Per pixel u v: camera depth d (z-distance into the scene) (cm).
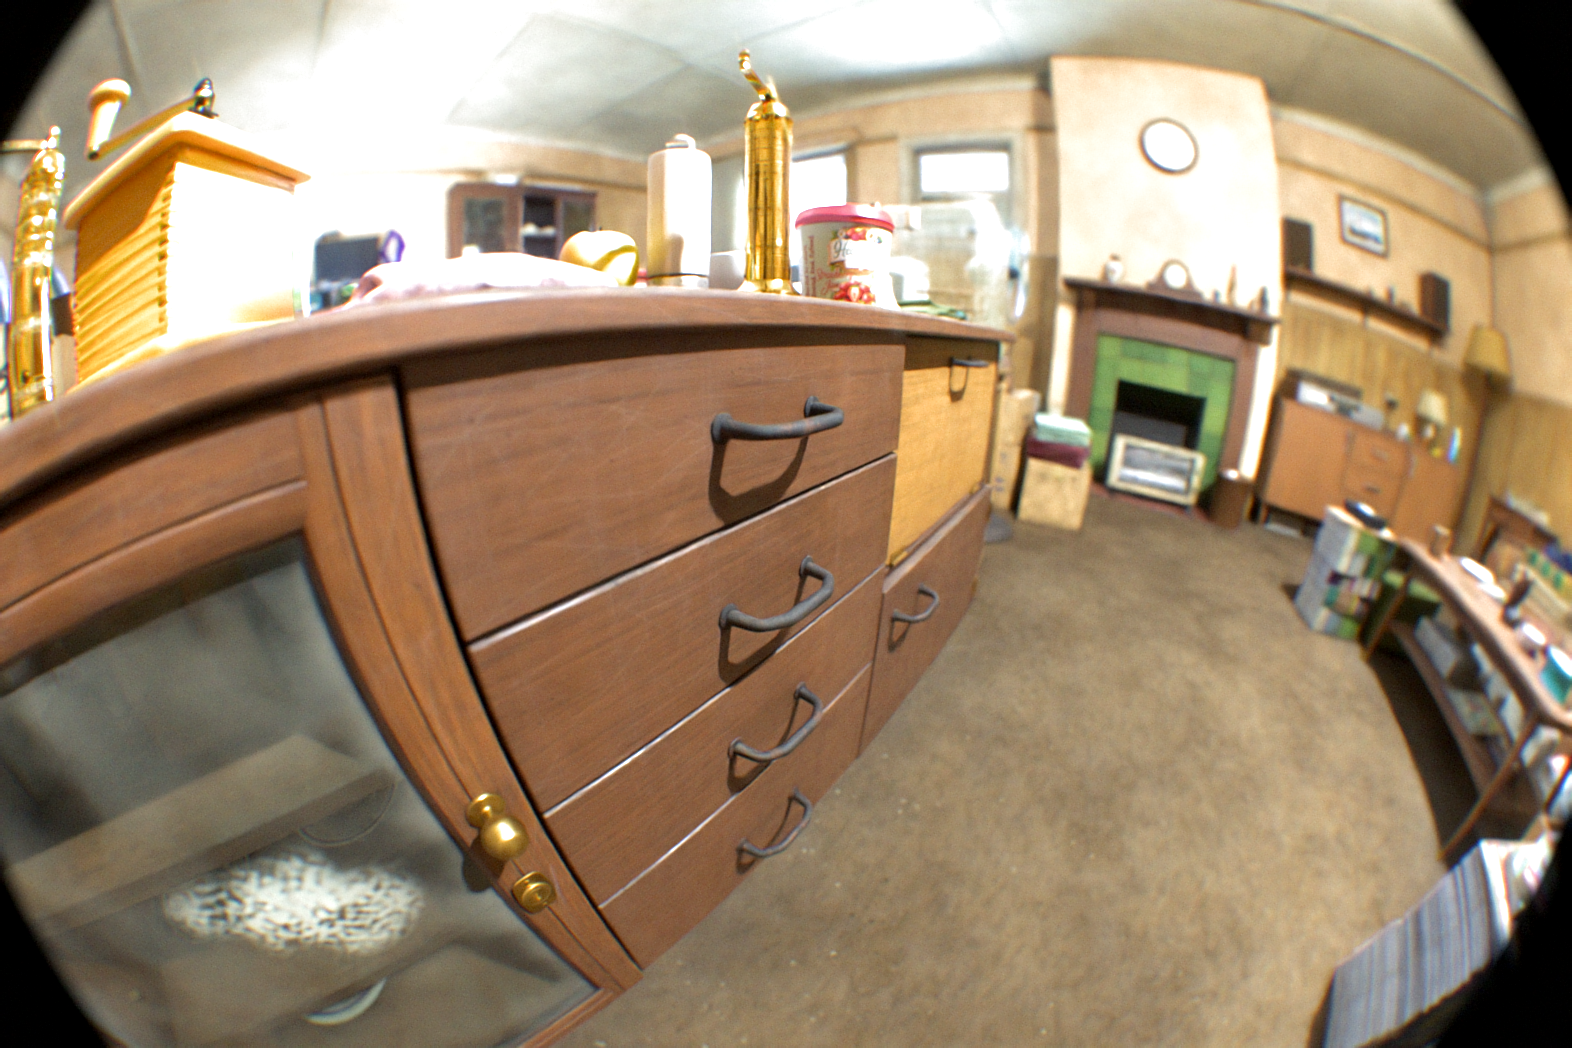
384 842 28.8
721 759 38.1
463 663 18.6
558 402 20.1
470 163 292.2
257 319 15.2
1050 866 57.9
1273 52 72.3
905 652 73.4
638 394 23.6
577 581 23.2
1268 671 88.7
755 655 38.2
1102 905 48.3
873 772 82.0
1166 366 210.5
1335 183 107.2
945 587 83.7
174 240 7.5
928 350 57.9
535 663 22.0
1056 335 248.8
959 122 258.6
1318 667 83.1
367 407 13.3
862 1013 40.0
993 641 118.9
